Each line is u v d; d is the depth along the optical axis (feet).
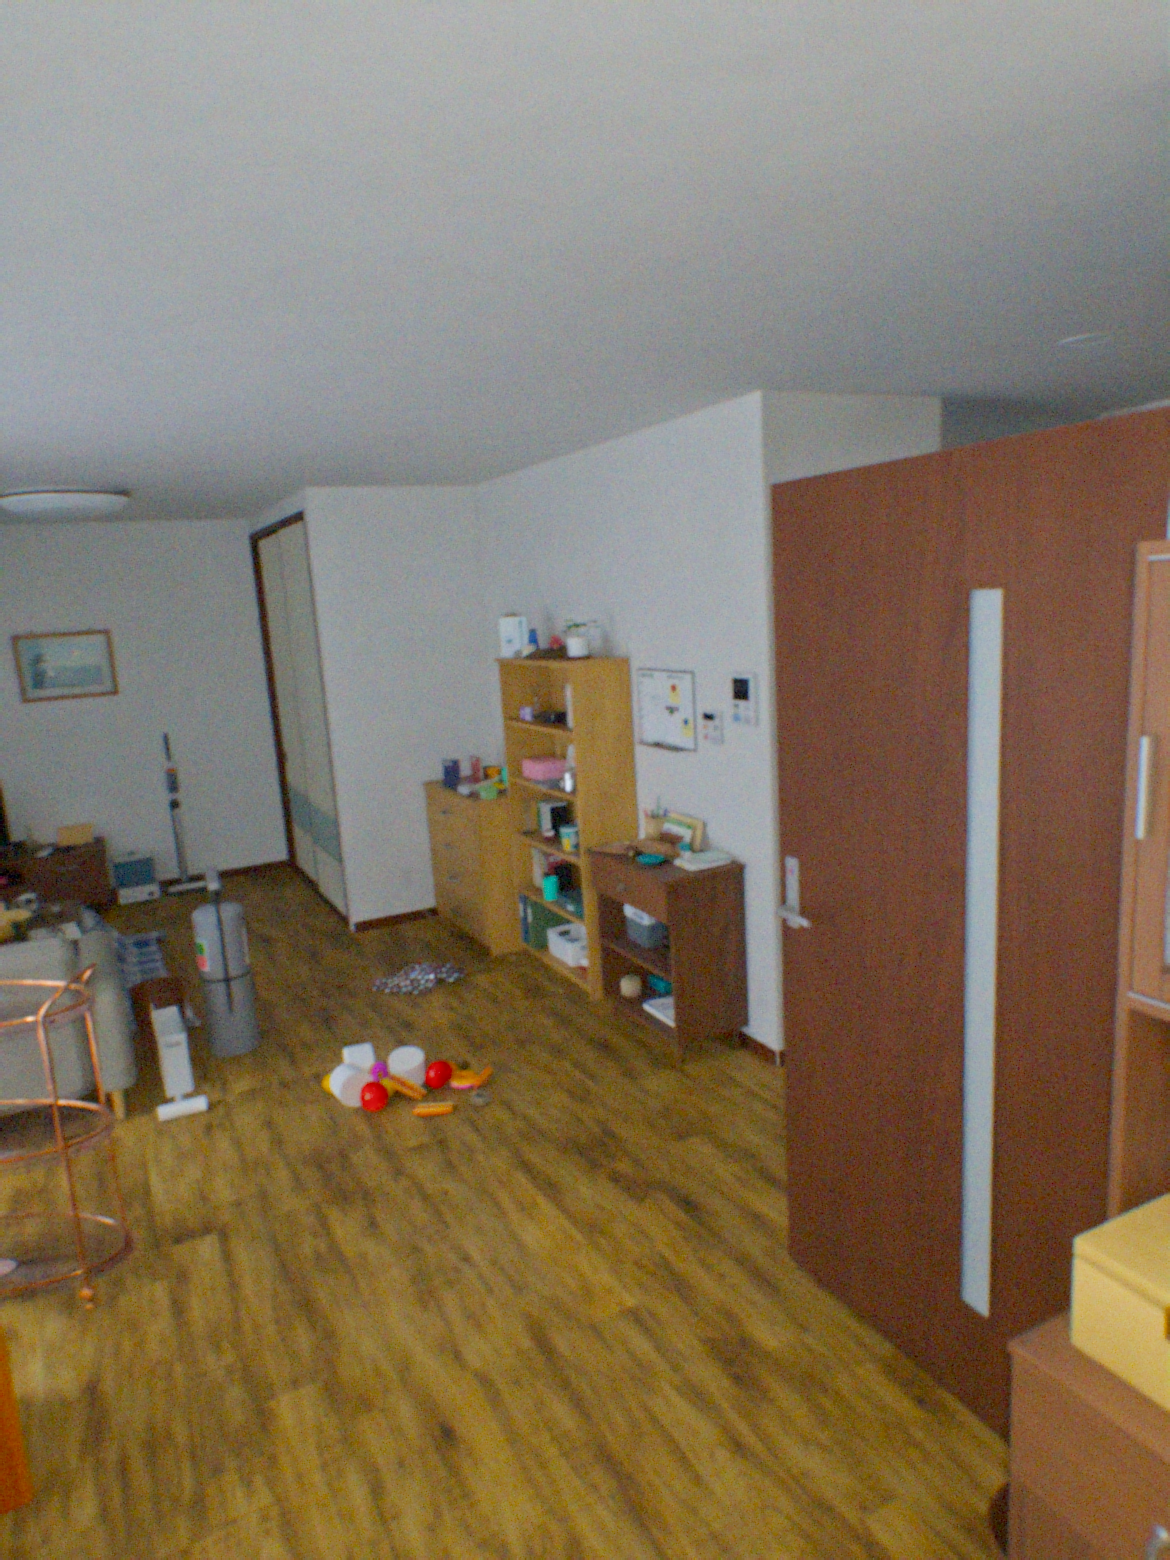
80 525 21.096
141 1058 14.081
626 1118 11.681
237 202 5.189
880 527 6.843
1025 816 6.127
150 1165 11.307
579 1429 7.379
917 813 6.916
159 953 18.129
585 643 14.662
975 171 5.383
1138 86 4.528
